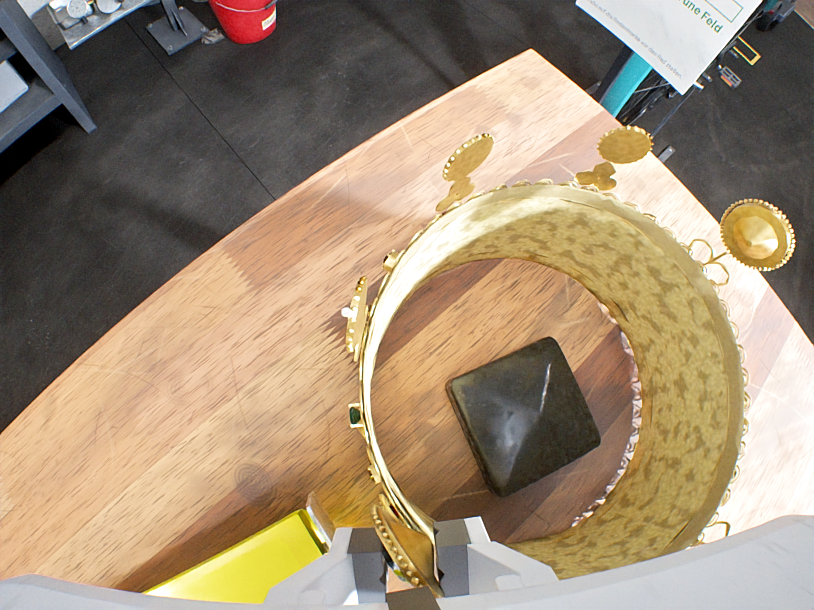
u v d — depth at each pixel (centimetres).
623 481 21.9
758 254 13.8
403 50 140.0
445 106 28.9
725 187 138.2
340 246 25.0
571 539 19.8
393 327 23.9
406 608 6.1
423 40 142.7
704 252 27.7
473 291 24.9
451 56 141.3
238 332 22.9
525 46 147.4
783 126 157.5
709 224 28.5
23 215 109.0
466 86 29.7
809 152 155.4
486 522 21.3
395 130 27.8
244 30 128.2
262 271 24.1
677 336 20.2
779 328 26.6
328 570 8.8
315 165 122.2
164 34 134.0
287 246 24.7
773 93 165.0
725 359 16.9
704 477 16.1
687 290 18.4
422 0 150.6
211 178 118.0
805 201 144.0
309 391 22.4
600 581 6.3
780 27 194.4
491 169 27.6
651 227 17.8
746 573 5.4
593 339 24.8
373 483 21.4
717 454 16.0
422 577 8.4
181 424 21.2
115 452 20.3
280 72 132.3
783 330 26.6
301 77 132.3
